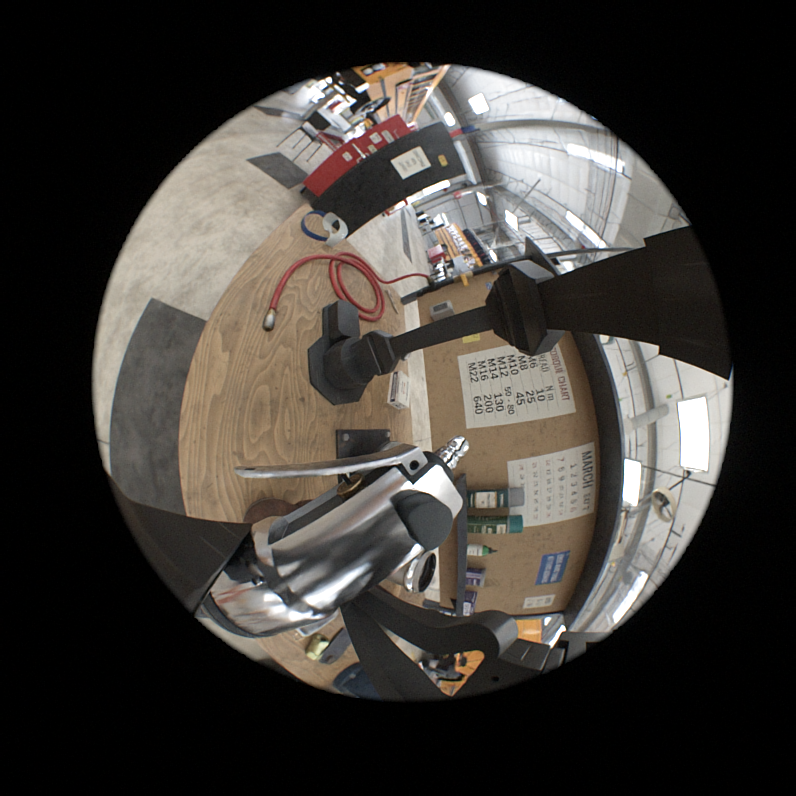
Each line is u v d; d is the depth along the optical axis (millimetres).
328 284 410
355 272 539
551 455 394
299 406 293
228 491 121
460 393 611
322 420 337
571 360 417
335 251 444
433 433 628
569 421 387
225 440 146
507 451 476
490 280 641
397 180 747
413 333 287
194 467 84
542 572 235
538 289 95
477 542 418
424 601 379
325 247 400
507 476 452
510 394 516
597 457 297
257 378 220
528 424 462
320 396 346
